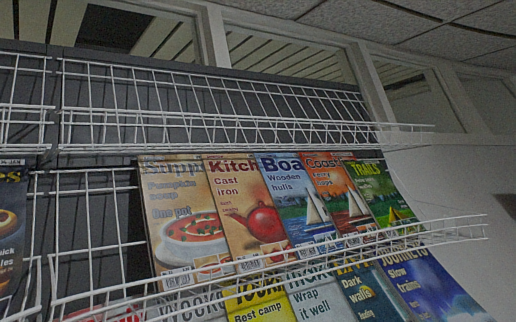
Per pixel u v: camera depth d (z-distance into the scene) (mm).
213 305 522
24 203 455
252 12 1023
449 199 1091
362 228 688
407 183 1024
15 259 408
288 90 881
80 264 485
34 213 458
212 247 523
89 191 515
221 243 535
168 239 500
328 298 614
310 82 935
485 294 939
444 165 1173
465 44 1424
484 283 960
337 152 836
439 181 1113
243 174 653
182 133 667
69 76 606
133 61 682
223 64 863
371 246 729
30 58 586
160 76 703
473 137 1354
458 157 1243
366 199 751
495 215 1157
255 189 641
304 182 712
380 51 1377
